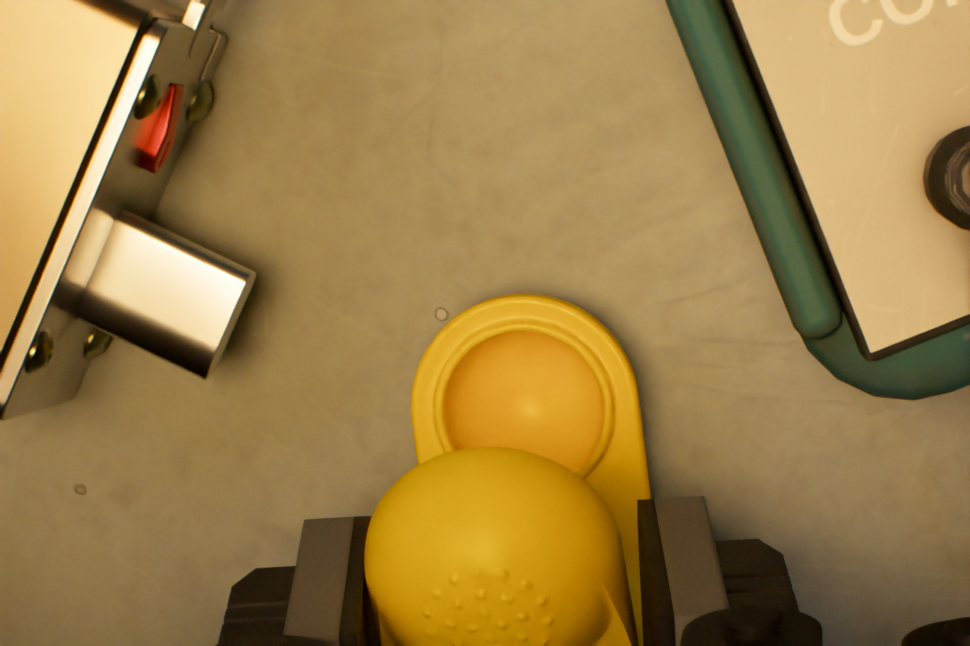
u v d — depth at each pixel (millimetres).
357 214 316
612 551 267
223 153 317
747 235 312
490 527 260
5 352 293
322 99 315
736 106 276
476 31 312
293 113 315
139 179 304
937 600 316
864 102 276
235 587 282
